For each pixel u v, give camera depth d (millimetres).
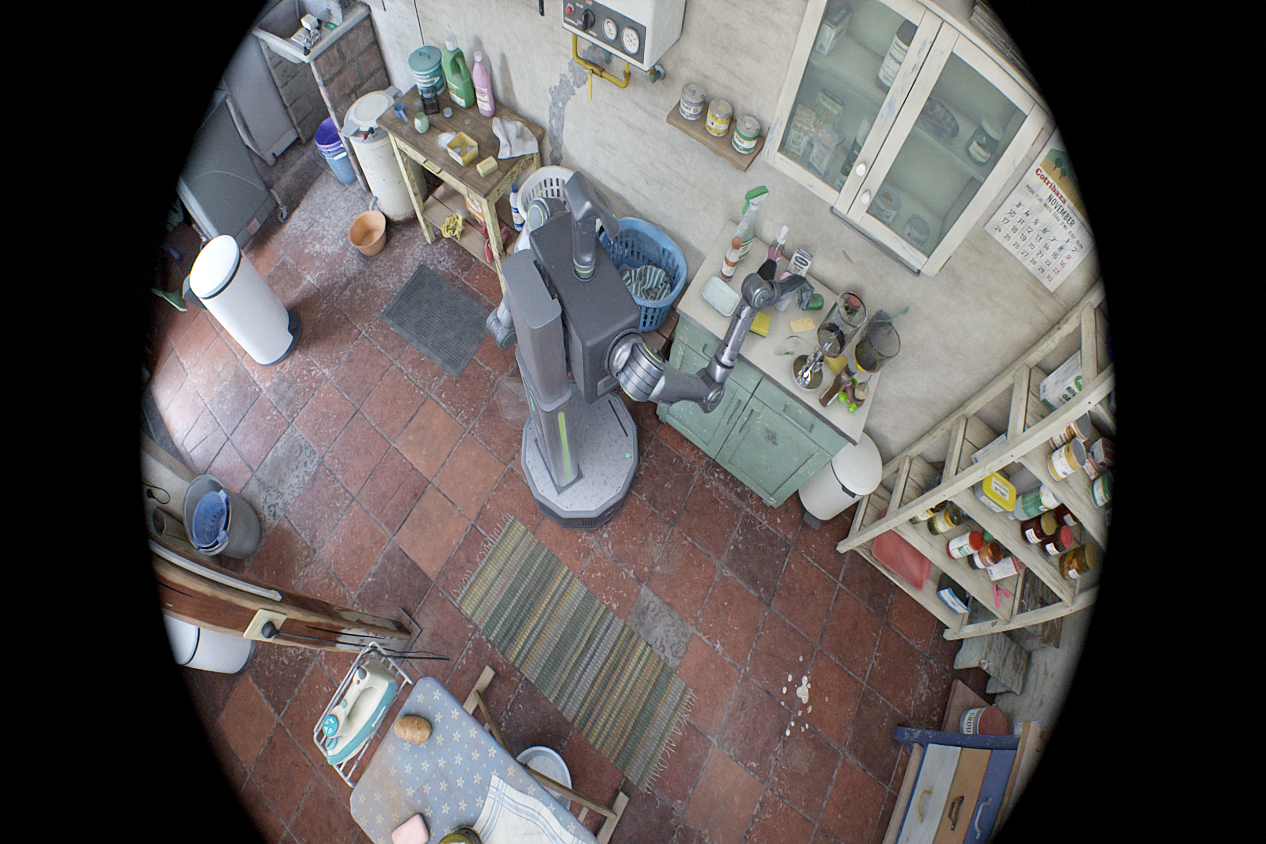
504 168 1985
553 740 1891
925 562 2129
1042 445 1224
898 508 1881
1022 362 1331
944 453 1871
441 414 2364
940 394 1695
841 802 1869
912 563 2139
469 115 2098
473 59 2068
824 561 2250
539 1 1638
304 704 1832
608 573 2153
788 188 1561
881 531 1918
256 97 2547
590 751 1888
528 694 1946
